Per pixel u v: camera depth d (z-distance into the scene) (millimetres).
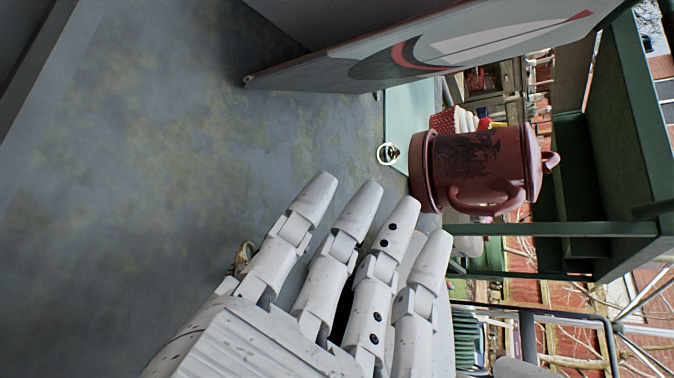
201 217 128
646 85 635
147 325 107
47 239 86
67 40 94
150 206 111
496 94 3705
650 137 602
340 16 171
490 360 4466
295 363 57
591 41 809
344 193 231
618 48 685
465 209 306
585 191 988
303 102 196
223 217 137
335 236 129
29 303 82
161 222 114
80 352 91
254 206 153
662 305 5513
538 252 1326
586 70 901
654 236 566
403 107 360
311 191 127
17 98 84
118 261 101
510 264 5849
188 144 126
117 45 106
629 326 1950
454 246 1168
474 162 328
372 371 93
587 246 937
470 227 711
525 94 3795
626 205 719
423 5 164
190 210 124
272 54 174
